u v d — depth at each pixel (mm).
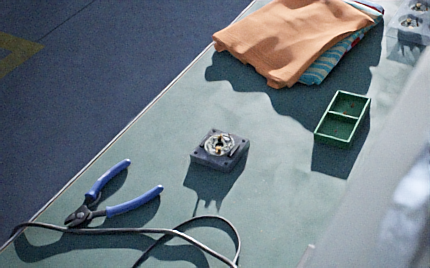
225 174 798
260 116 880
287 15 1014
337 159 816
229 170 799
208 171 802
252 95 915
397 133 248
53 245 720
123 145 839
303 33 977
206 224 739
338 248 207
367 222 215
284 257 703
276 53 958
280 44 967
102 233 729
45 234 732
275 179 791
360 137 846
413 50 993
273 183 786
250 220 742
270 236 724
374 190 226
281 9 1035
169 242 720
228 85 932
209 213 751
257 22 1004
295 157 819
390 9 1082
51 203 769
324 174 796
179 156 823
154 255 707
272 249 711
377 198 223
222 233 728
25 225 733
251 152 827
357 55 985
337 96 894
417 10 1072
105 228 736
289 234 726
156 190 765
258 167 806
